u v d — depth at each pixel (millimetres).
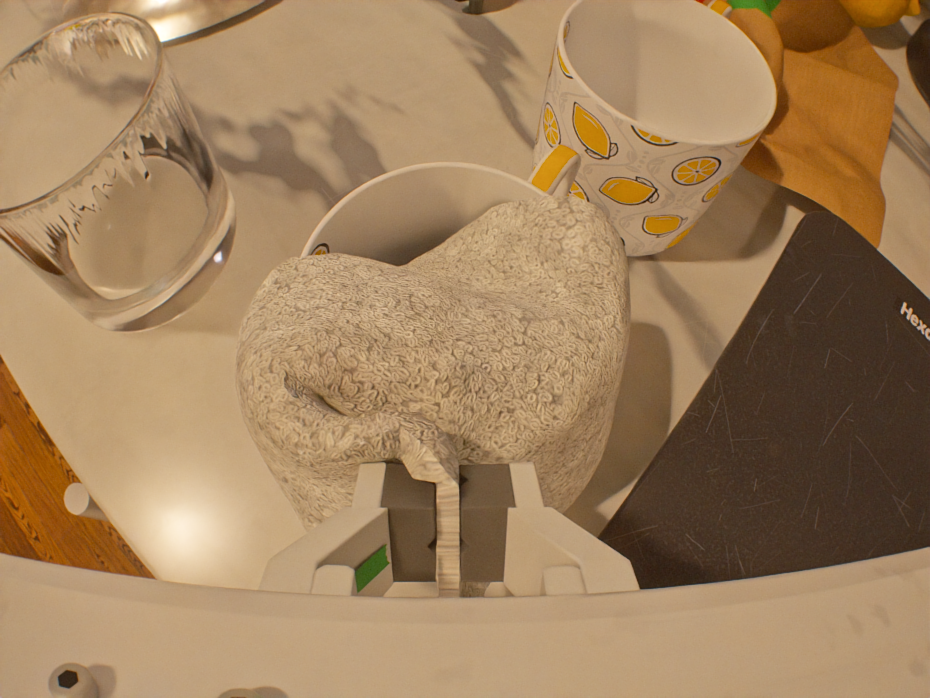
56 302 242
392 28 299
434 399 136
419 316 141
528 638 69
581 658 66
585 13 210
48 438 1099
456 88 287
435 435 115
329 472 126
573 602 76
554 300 162
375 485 114
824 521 216
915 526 217
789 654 64
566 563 96
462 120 281
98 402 230
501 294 170
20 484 1063
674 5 212
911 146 306
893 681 57
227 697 55
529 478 117
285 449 123
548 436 150
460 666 65
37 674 55
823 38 320
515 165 275
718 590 77
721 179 211
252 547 218
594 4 208
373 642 68
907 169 299
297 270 151
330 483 134
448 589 119
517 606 75
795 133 287
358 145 274
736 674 62
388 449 117
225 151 270
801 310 243
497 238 180
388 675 63
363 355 132
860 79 283
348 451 117
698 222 273
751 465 221
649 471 219
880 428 229
